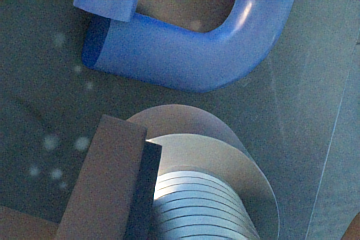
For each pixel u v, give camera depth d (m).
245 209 0.073
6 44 0.178
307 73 0.235
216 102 0.220
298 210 0.261
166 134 0.077
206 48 0.190
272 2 0.196
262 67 0.224
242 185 0.077
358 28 0.239
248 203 0.077
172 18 0.200
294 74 0.232
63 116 0.195
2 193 0.195
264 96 0.229
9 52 0.179
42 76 0.187
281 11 0.199
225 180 0.077
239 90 0.223
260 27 0.197
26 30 0.179
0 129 0.187
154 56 0.180
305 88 0.237
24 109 0.188
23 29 0.179
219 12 0.207
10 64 0.181
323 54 0.235
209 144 0.076
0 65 0.179
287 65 0.229
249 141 0.234
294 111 0.239
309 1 0.223
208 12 0.205
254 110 0.230
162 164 0.077
